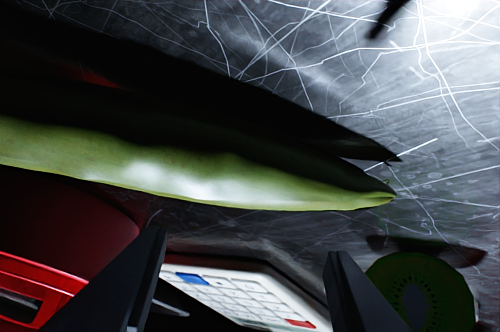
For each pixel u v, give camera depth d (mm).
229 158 147
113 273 93
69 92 148
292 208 160
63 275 269
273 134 157
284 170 150
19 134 144
